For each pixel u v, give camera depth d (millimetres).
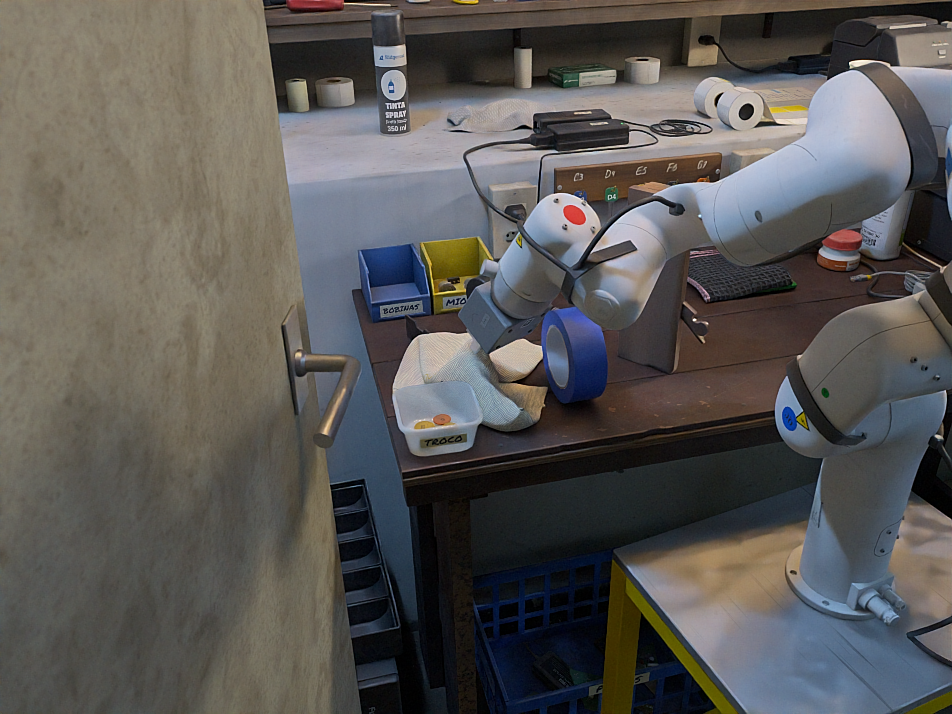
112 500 430
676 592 1025
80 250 398
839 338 783
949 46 1578
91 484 409
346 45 1789
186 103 519
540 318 995
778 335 1204
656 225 888
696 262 1378
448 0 1600
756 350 1167
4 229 340
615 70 1821
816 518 978
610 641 1162
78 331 396
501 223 1348
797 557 1059
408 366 1108
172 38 498
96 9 411
